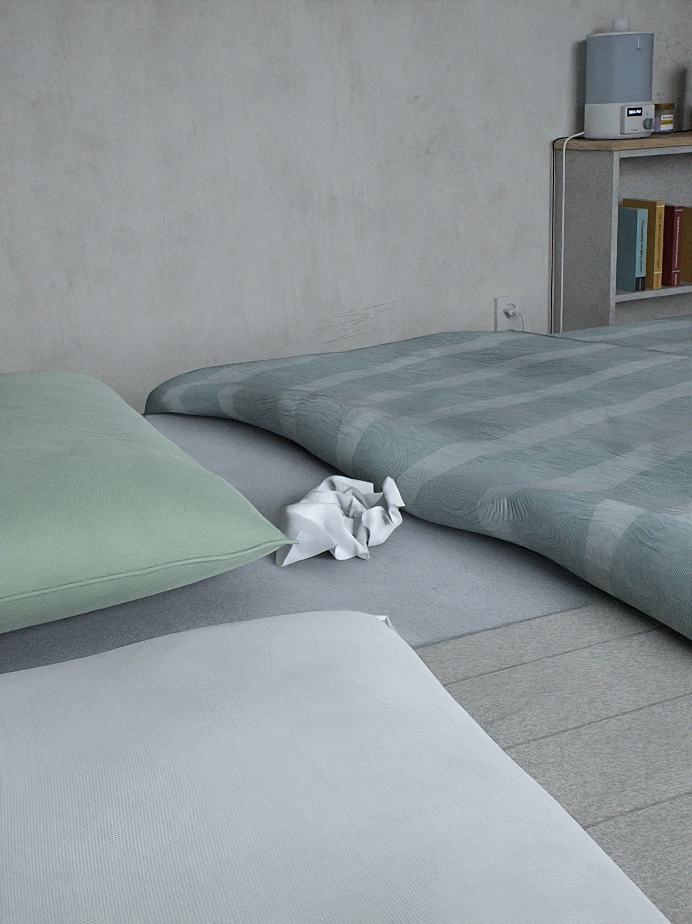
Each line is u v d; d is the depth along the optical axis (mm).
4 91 2387
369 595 934
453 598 921
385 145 2763
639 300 3171
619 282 2948
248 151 2631
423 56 2740
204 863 418
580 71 2923
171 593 958
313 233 2751
